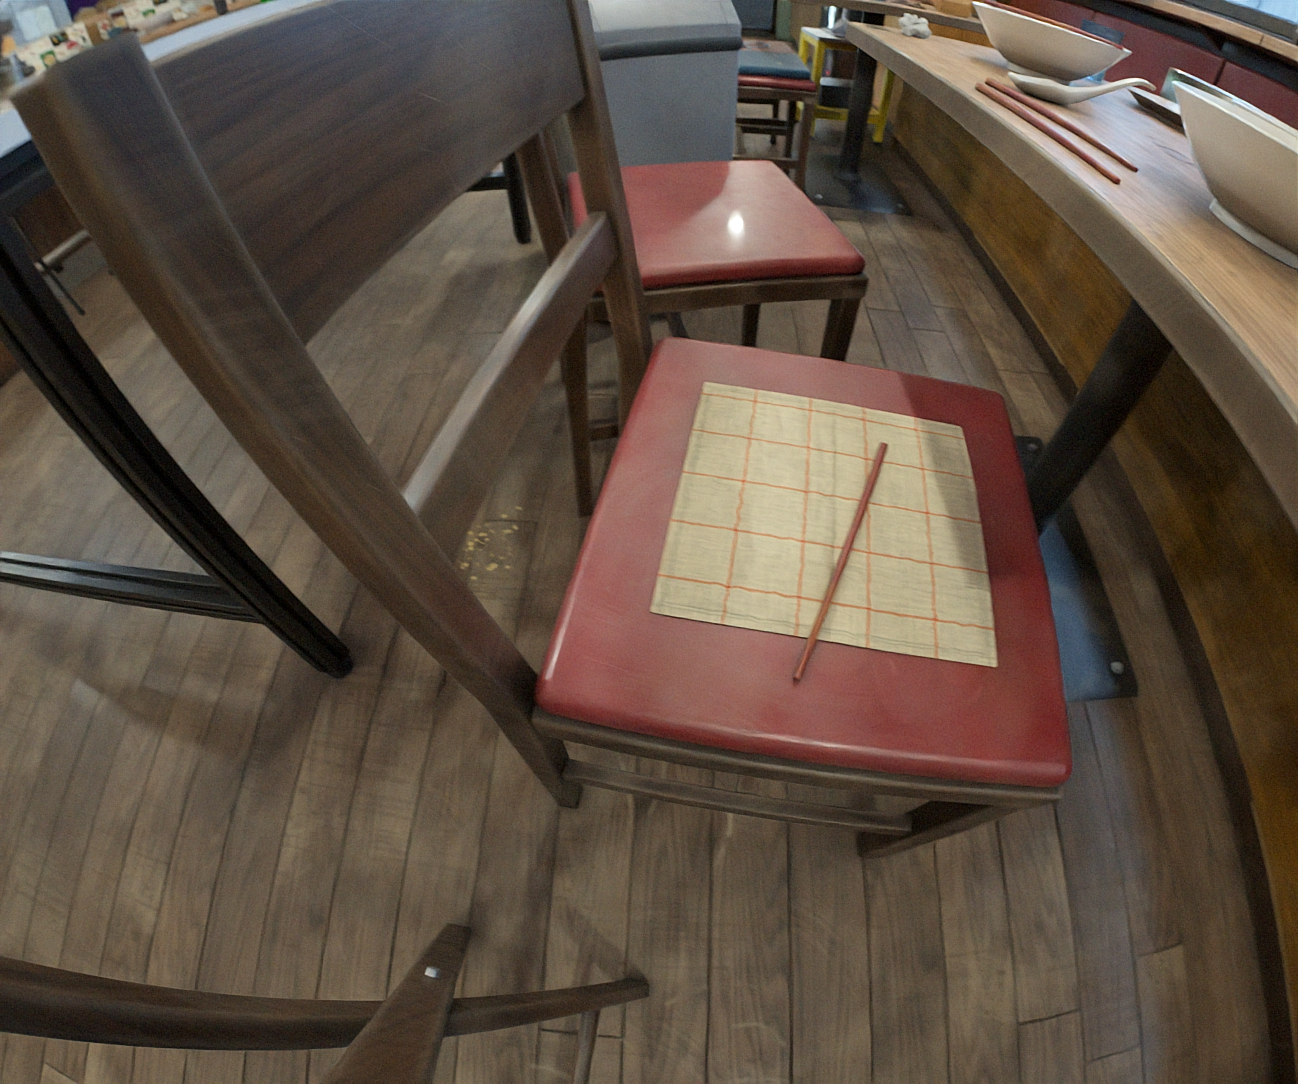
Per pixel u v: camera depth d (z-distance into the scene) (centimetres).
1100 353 105.2
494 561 93.8
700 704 35.1
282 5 44.0
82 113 7.9
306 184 16.3
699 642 37.6
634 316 53.5
